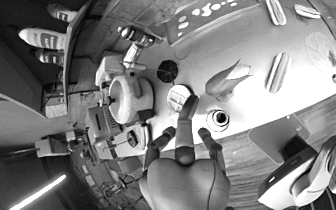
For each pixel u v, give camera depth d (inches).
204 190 3.33
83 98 15.64
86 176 52.26
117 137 22.78
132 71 17.63
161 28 15.69
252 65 12.81
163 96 16.59
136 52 16.33
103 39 11.50
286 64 10.90
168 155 62.69
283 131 35.74
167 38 14.56
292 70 11.57
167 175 3.18
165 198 2.59
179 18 14.47
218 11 12.83
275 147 36.95
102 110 16.93
